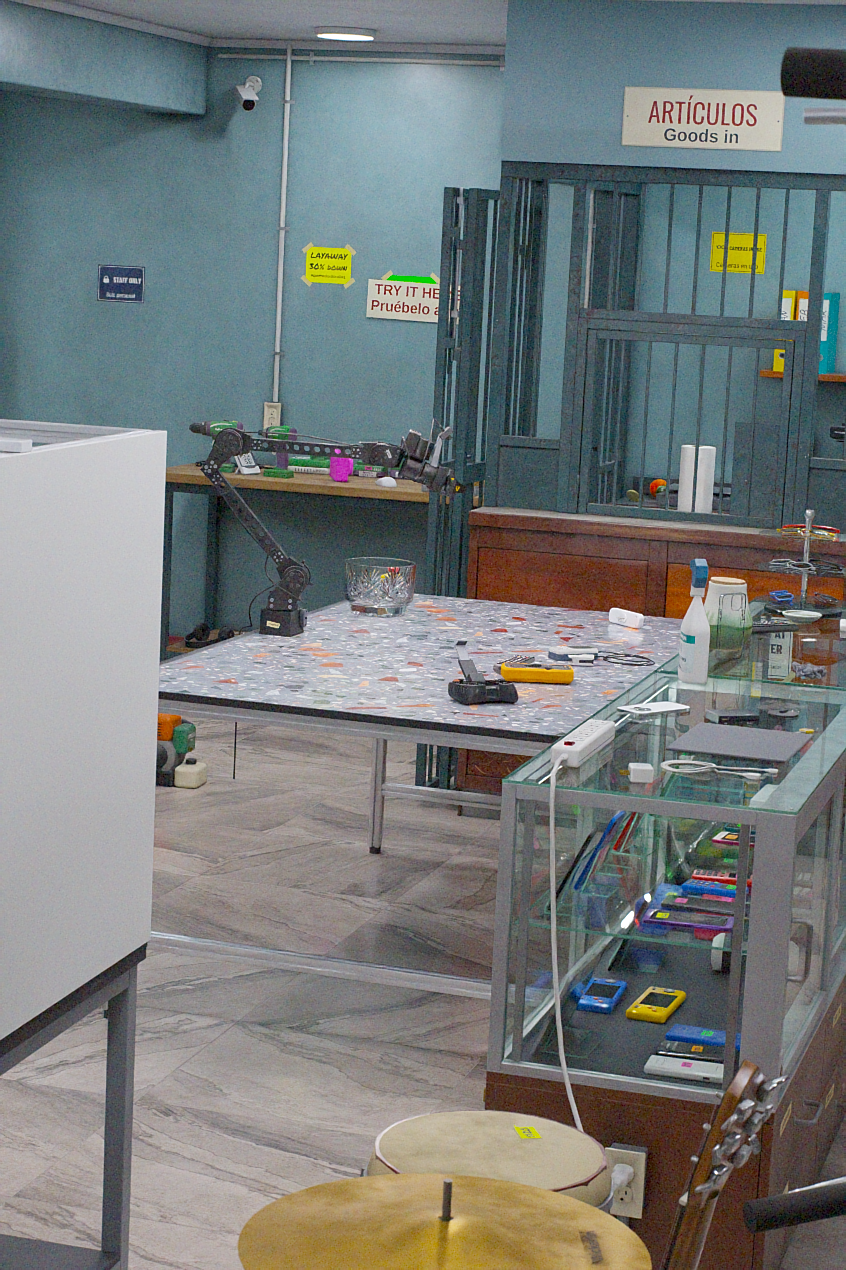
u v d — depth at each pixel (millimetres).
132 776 3812
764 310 9585
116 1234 3986
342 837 7787
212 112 10125
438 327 8008
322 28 9272
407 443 6513
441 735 5530
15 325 10505
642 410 9776
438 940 6695
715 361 9667
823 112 1469
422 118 9874
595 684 6091
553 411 9880
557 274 9801
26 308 10480
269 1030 5870
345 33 9239
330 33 9254
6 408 10569
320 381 10146
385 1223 2194
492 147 9808
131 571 3735
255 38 9993
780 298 7766
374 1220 2209
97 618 3626
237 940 6601
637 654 6573
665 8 7704
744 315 9610
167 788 8345
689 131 7729
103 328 10391
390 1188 2304
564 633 6868
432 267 9945
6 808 3381
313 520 10235
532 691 5953
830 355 9391
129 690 3769
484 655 6437
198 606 10435
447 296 7987
